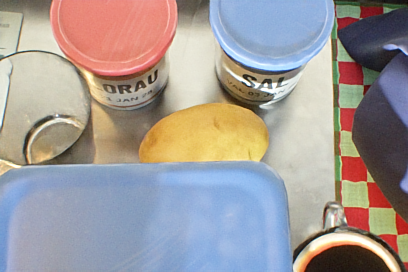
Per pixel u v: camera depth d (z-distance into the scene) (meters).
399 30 0.544
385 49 0.501
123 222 0.404
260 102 0.532
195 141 0.470
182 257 0.398
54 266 0.394
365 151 0.503
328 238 0.429
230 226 0.405
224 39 0.450
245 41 0.451
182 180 0.414
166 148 0.474
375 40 0.547
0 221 0.401
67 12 0.454
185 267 0.396
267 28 0.455
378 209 0.515
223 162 0.417
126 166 0.414
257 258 0.399
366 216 0.513
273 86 0.498
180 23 0.566
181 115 0.485
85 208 0.406
